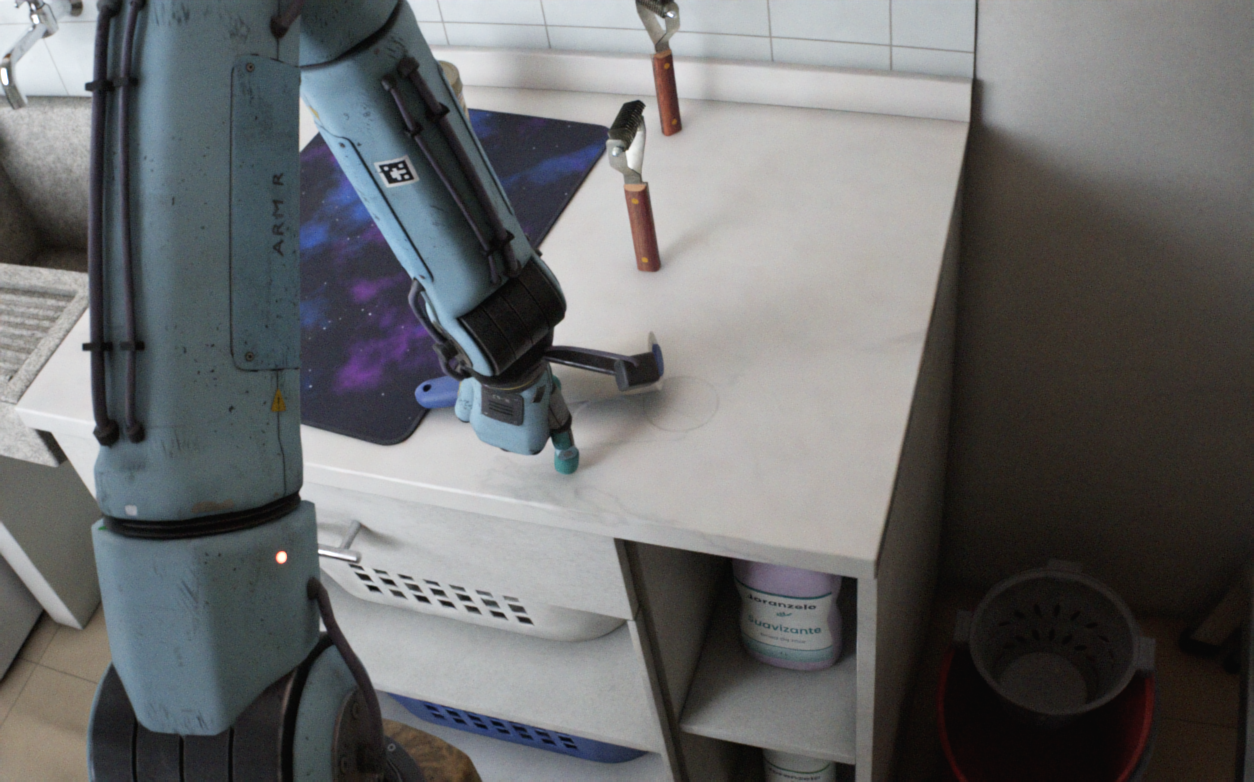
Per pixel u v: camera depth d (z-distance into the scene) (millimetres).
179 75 541
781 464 1089
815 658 1412
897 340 1170
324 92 693
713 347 1192
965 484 1847
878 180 1327
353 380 1215
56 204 1931
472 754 1859
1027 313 1576
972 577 2005
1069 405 1670
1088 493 1784
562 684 1545
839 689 1417
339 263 1337
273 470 572
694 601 1408
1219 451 1647
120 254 550
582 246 1311
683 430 1128
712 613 1502
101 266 551
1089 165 1390
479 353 860
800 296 1224
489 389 975
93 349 548
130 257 544
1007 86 1349
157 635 555
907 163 1341
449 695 1552
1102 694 1627
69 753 2002
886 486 1059
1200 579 1849
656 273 1270
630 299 1249
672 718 1403
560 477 1109
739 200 1331
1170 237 1425
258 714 562
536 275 866
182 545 546
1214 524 1753
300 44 651
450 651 1596
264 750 555
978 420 1742
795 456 1093
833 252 1260
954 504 1887
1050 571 1694
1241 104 1271
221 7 548
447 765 712
